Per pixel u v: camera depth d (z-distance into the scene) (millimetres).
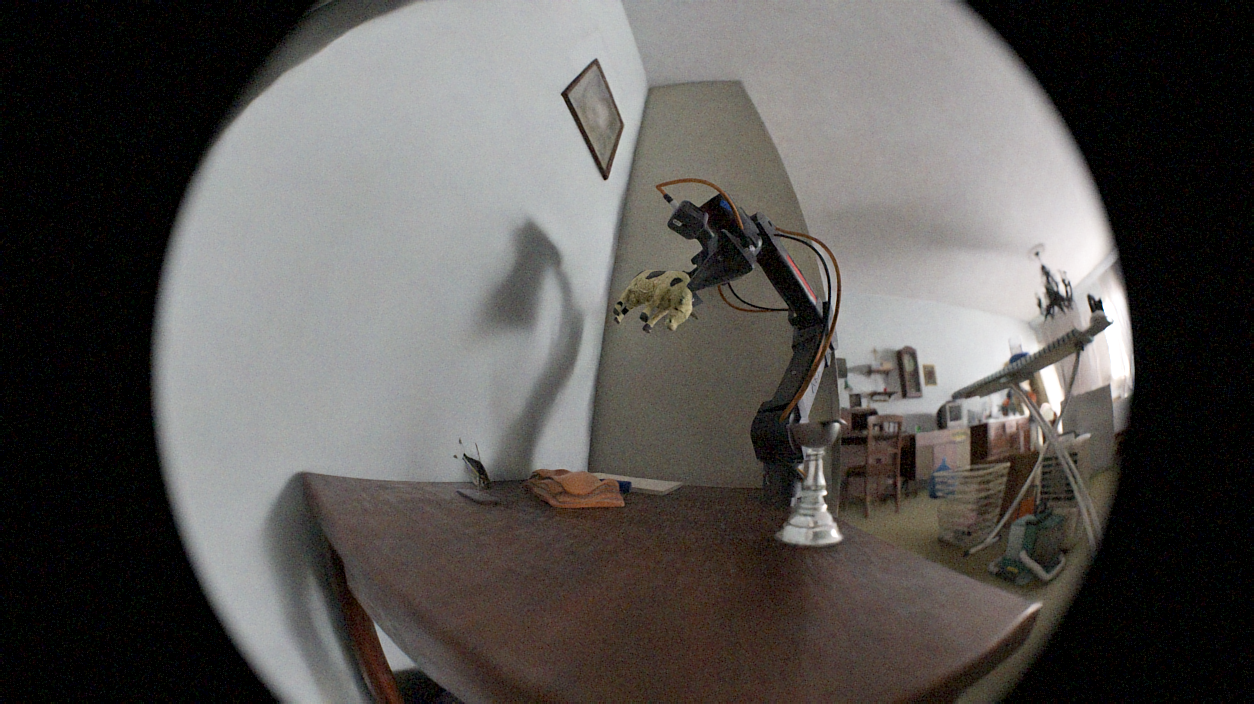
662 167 949
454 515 166
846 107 1056
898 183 1462
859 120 1107
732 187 837
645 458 660
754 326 684
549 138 446
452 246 287
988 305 2252
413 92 147
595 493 309
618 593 106
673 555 163
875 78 712
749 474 590
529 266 452
